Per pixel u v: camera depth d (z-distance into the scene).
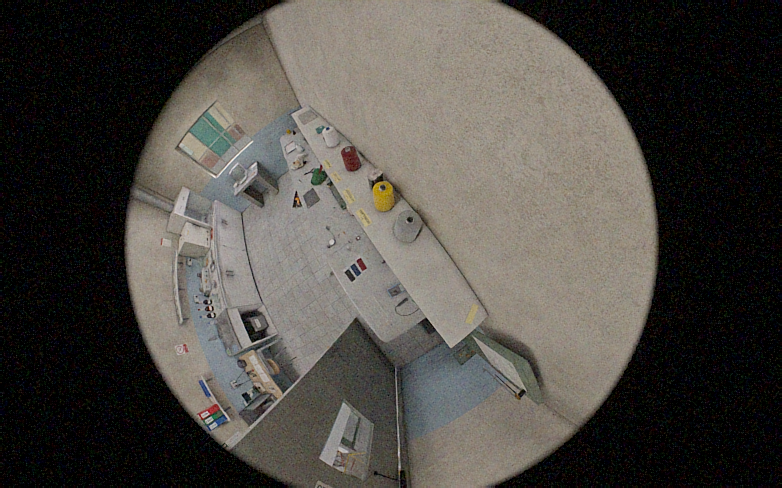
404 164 0.456
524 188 0.158
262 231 2.276
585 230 0.082
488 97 0.106
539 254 0.184
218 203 1.606
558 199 0.110
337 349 1.017
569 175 0.079
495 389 0.580
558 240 0.134
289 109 1.460
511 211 0.209
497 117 0.120
